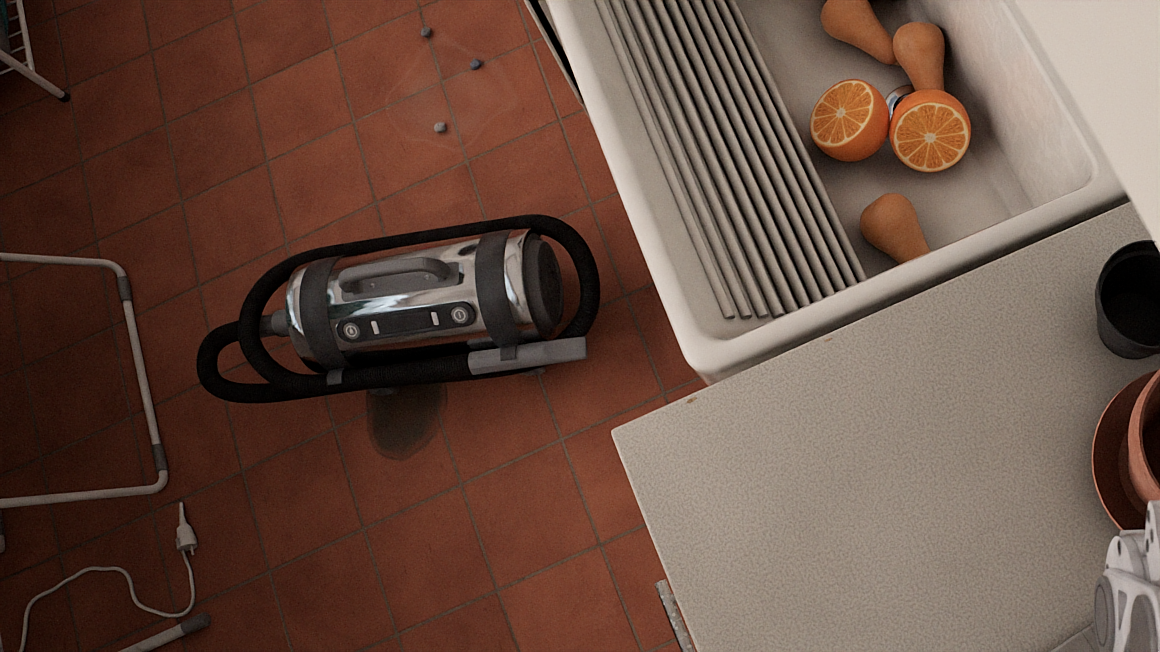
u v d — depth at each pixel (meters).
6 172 1.920
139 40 2.010
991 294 0.903
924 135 1.199
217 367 1.808
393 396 1.795
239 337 1.590
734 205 1.058
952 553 0.840
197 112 1.960
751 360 0.933
